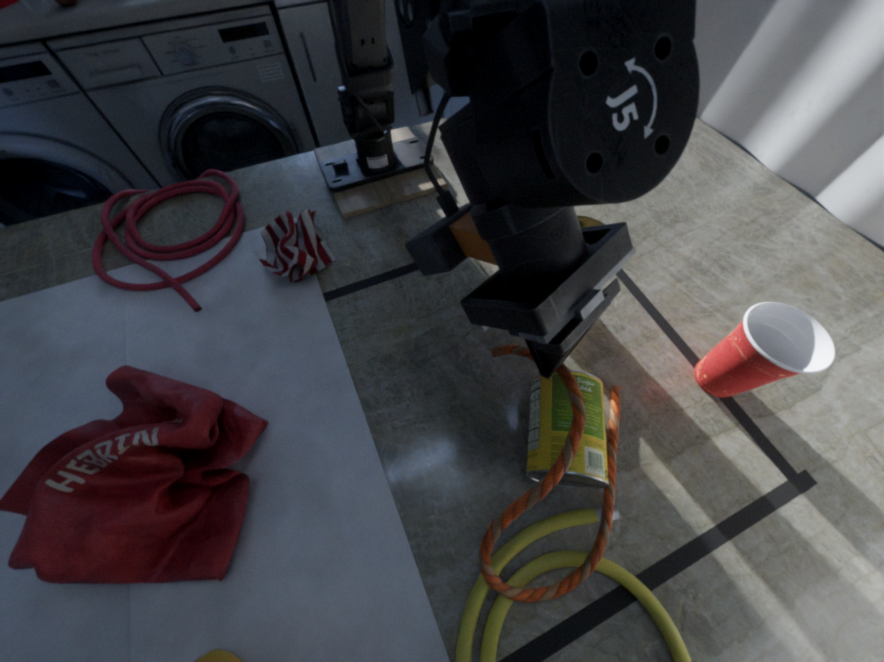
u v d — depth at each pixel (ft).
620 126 0.386
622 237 0.741
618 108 0.380
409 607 1.064
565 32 0.340
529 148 0.408
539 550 1.141
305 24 3.679
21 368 1.427
